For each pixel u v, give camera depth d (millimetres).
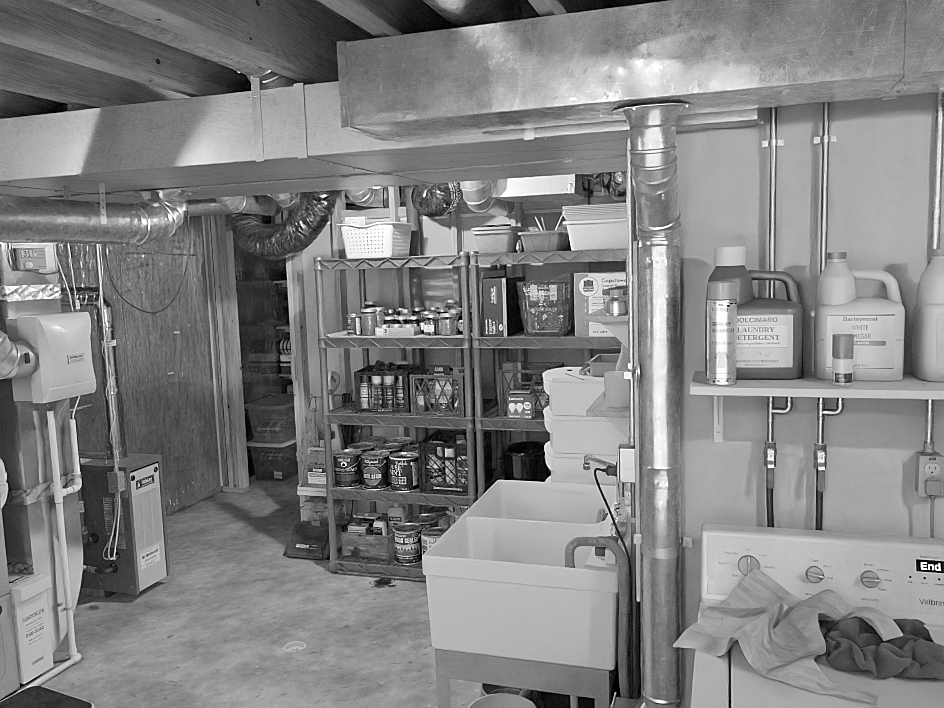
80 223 2758
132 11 1692
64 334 3455
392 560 4632
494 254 4142
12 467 3528
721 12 1674
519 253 4088
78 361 3512
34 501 3558
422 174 2912
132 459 4418
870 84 1667
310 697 3331
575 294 4062
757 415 2117
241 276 6690
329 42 2497
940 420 1985
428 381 4539
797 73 1644
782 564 1962
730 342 1850
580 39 1768
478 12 1852
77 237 2778
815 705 1533
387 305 5224
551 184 4279
